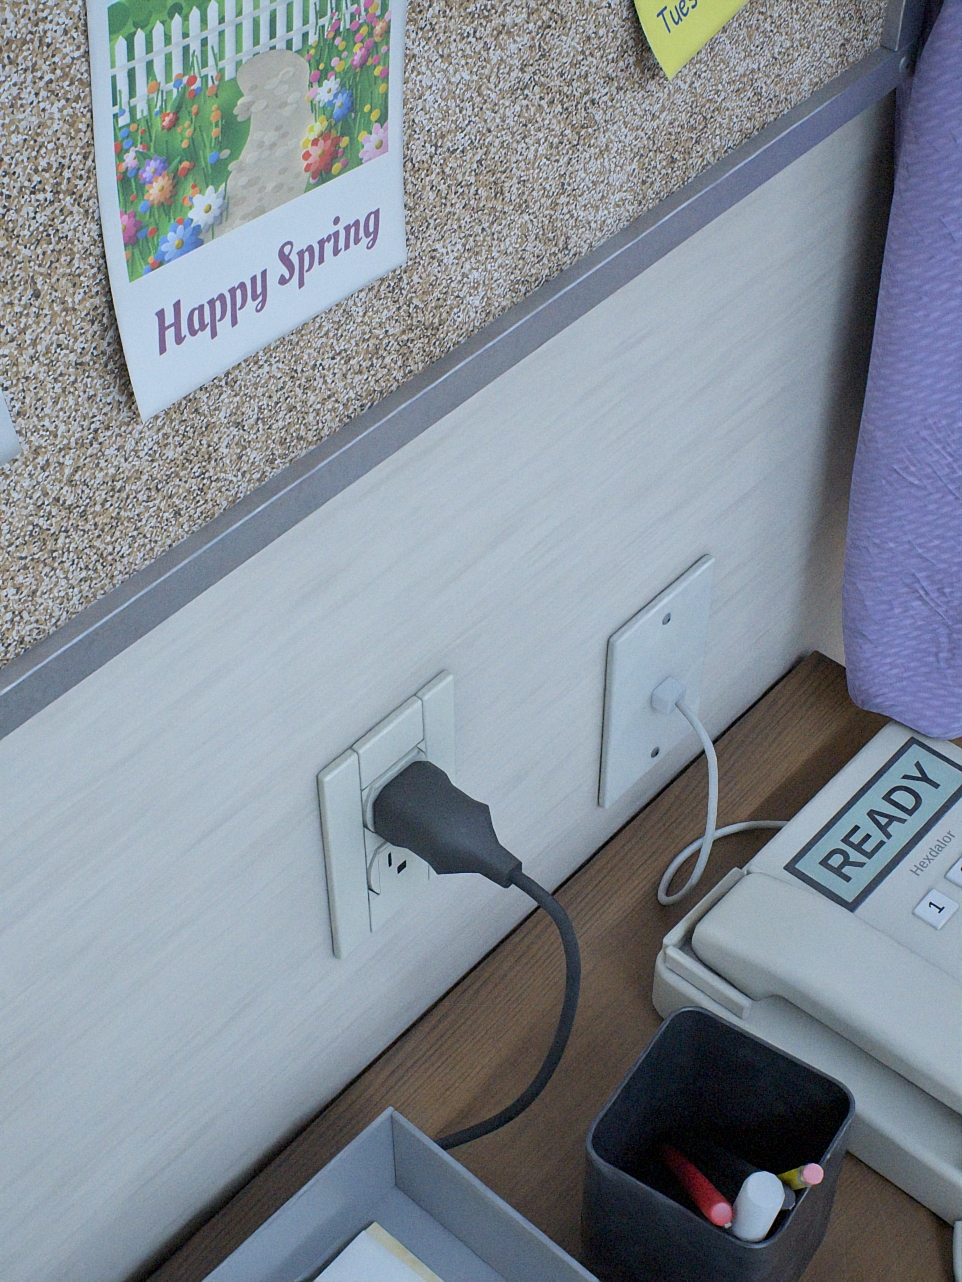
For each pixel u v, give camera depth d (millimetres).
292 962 814
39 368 527
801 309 877
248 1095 842
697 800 1011
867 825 951
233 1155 858
